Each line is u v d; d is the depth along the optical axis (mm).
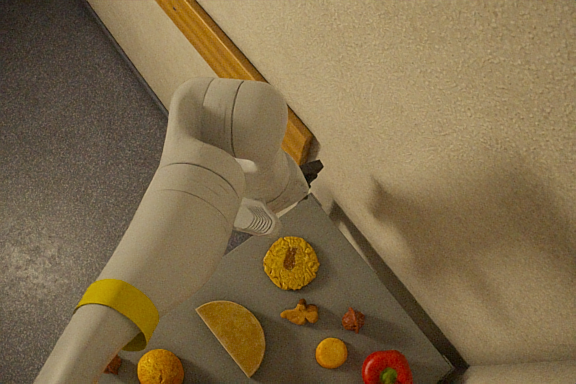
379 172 685
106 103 1887
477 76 415
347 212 880
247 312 771
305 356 779
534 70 356
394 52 496
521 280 533
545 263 478
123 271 283
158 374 717
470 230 570
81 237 1688
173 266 297
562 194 404
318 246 848
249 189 537
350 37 547
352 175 768
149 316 278
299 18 617
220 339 750
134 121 1867
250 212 564
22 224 1685
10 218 1689
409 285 832
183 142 366
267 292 813
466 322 721
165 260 295
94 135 1833
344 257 844
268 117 398
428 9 416
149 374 716
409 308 897
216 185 344
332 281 827
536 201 440
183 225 313
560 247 444
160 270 290
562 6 302
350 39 550
